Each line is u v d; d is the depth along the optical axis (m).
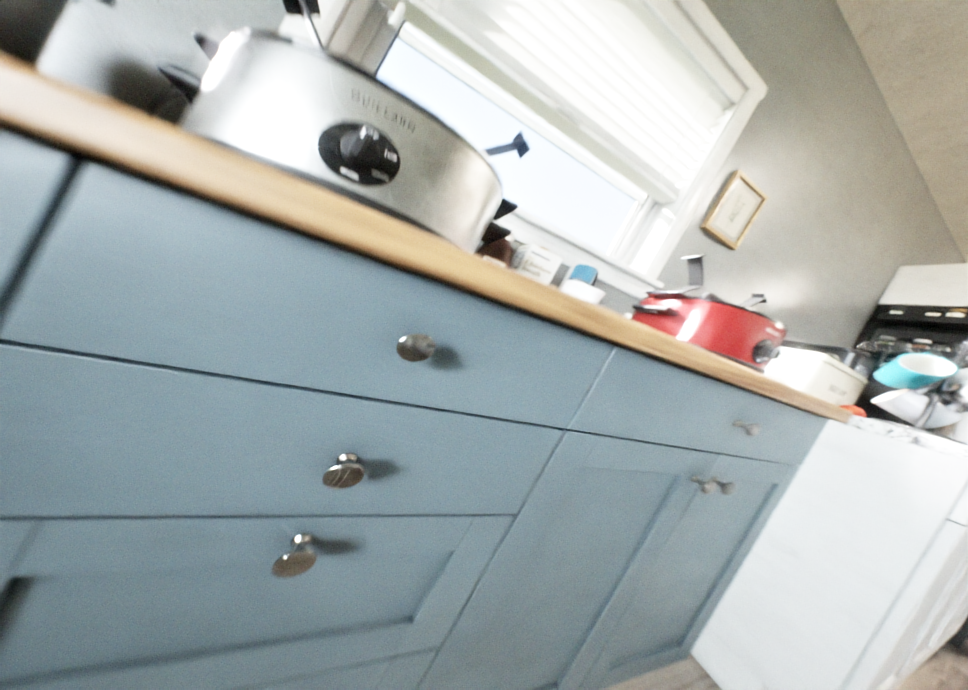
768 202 1.047
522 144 0.433
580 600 0.439
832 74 1.015
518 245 0.730
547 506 0.354
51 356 0.170
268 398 0.216
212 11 0.452
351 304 0.223
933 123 1.196
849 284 1.410
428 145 0.277
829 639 0.572
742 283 1.100
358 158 0.240
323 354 0.223
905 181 1.380
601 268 0.825
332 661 0.291
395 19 0.525
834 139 1.104
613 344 0.334
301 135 0.241
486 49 0.613
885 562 0.561
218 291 0.191
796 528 0.670
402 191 0.278
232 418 0.211
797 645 0.598
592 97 0.751
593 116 0.769
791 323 1.296
